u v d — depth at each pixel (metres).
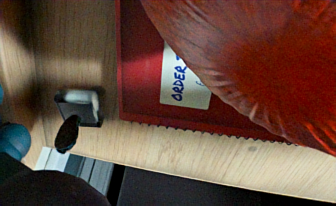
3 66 0.255
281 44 0.090
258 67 0.104
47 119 0.370
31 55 0.305
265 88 0.111
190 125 0.331
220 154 0.379
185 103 0.308
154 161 0.403
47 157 0.506
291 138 0.135
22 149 0.123
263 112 0.128
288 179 0.402
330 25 0.075
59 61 0.306
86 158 1.546
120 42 0.269
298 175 0.394
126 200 1.661
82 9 0.264
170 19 0.118
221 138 0.359
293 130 0.127
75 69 0.312
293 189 0.417
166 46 0.266
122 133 0.371
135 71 0.289
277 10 0.081
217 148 0.372
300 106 0.107
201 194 1.758
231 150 0.372
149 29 0.257
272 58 0.097
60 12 0.268
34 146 0.374
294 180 0.403
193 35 0.114
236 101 0.138
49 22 0.276
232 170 0.399
